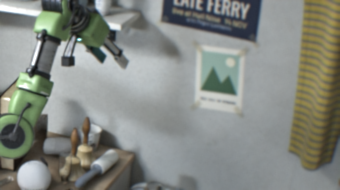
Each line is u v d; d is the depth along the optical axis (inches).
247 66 70.41
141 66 77.84
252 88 71.03
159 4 73.50
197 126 76.72
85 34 55.93
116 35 78.07
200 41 72.47
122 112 81.70
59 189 74.76
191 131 77.42
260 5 66.84
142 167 83.15
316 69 64.98
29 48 85.54
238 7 68.36
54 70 84.78
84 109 84.59
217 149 76.36
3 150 52.49
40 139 85.63
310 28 64.24
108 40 58.08
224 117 74.32
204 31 71.69
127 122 81.86
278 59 68.01
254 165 74.35
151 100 78.84
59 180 76.59
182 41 73.71
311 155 65.73
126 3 75.72
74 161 76.29
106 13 72.72
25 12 75.80
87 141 78.84
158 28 74.74
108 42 58.13
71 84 84.20
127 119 81.69
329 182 69.53
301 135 68.90
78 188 74.87
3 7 77.16
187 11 71.90
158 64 76.51
